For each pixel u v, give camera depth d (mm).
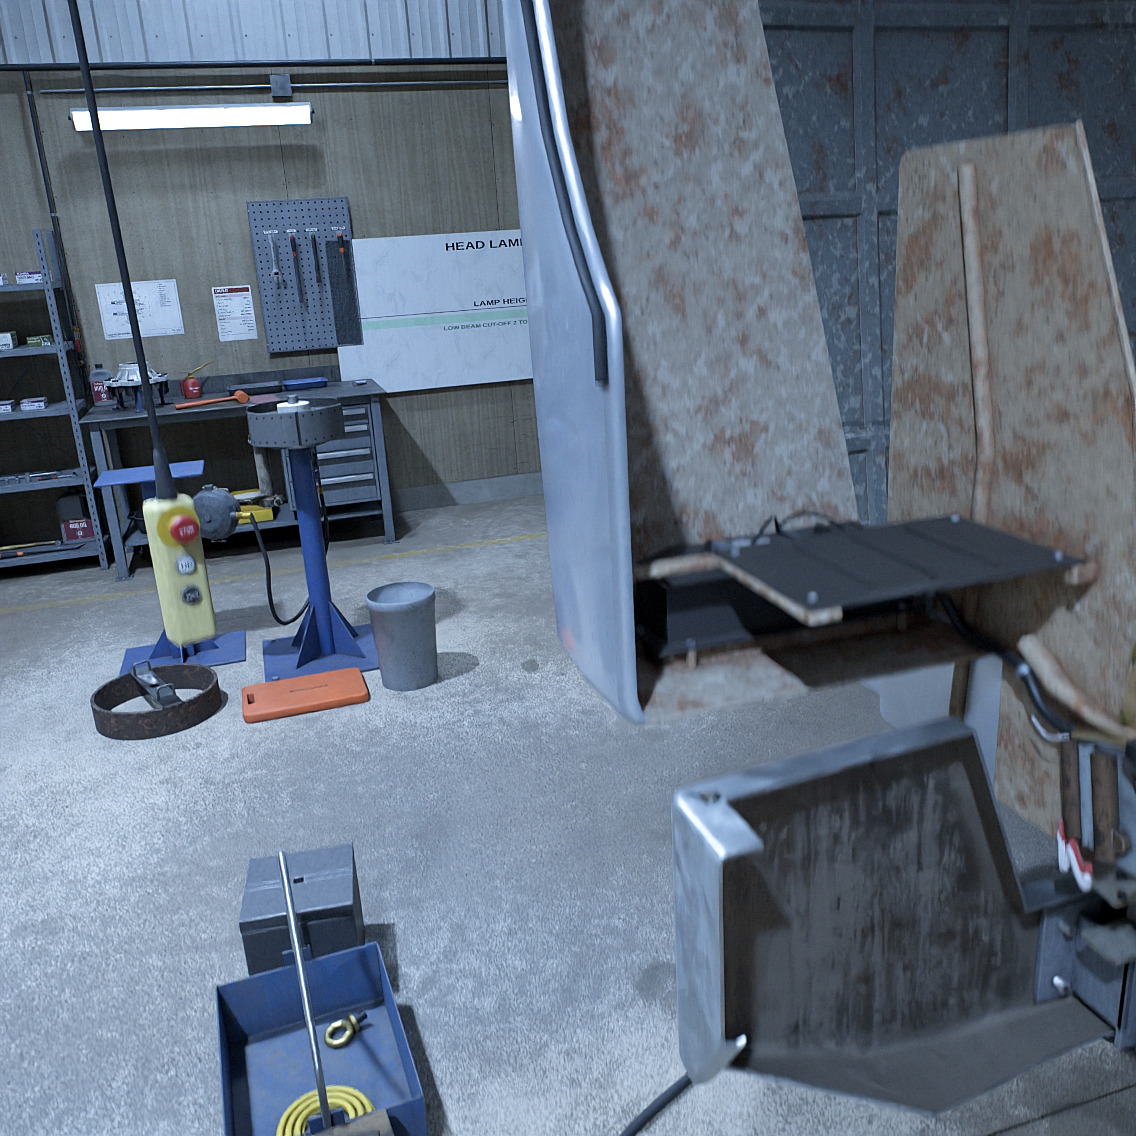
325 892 2295
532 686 3852
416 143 5951
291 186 5817
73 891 2758
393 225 6035
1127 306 2492
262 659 4272
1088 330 1133
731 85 1438
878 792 1247
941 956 1362
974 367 1299
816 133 2211
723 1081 2013
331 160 5841
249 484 6194
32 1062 2170
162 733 3626
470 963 2388
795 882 1233
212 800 3180
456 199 6101
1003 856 1302
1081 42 2345
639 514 1509
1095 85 2367
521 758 3321
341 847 2465
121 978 2410
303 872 2374
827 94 2203
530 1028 2179
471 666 4069
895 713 1610
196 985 2371
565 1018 2201
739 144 1462
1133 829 1166
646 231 1438
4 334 5328
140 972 2426
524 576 5122
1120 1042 1360
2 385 5658
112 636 4646
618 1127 1923
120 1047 2196
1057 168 1141
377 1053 2114
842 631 1417
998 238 1245
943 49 2267
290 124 5729
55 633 4730
